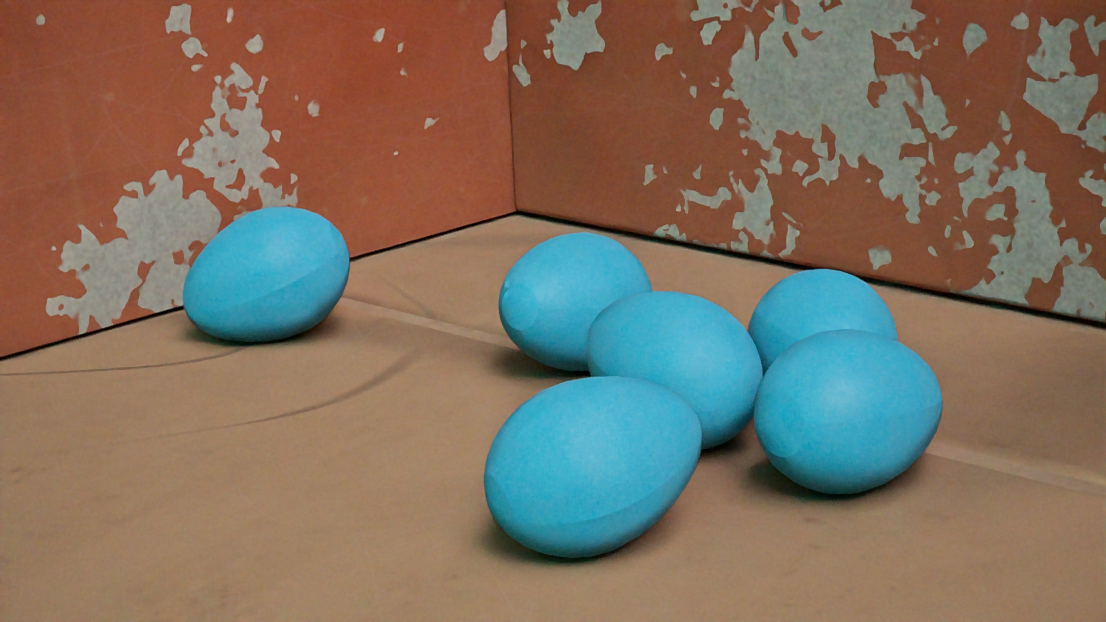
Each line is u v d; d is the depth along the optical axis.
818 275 0.878
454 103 1.200
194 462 0.874
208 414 0.930
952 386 0.924
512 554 0.771
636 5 1.145
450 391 0.945
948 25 1.015
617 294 0.934
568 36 1.184
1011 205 1.013
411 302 1.080
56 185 1.027
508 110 1.230
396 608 0.731
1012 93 0.999
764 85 1.098
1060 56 0.977
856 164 1.070
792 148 1.095
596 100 1.181
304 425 0.911
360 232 1.167
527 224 1.222
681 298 0.851
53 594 0.754
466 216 1.220
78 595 0.752
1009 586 0.727
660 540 0.778
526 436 0.742
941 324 1.010
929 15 1.021
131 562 0.779
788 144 1.096
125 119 1.049
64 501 0.839
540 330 0.924
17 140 1.008
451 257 1.160
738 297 1.066
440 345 1.009
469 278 1.118
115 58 1.039
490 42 1.212
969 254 1.036
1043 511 0.788
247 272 0.993
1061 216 0.996
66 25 1.017
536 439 0.739
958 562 0.748
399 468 0.858
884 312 0.871
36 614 0.739
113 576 0.767
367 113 1.156
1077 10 0.966
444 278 1.120
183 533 0.803
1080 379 0.926
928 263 1.054
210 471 0.864
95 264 1.050
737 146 1.120
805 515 0.794
